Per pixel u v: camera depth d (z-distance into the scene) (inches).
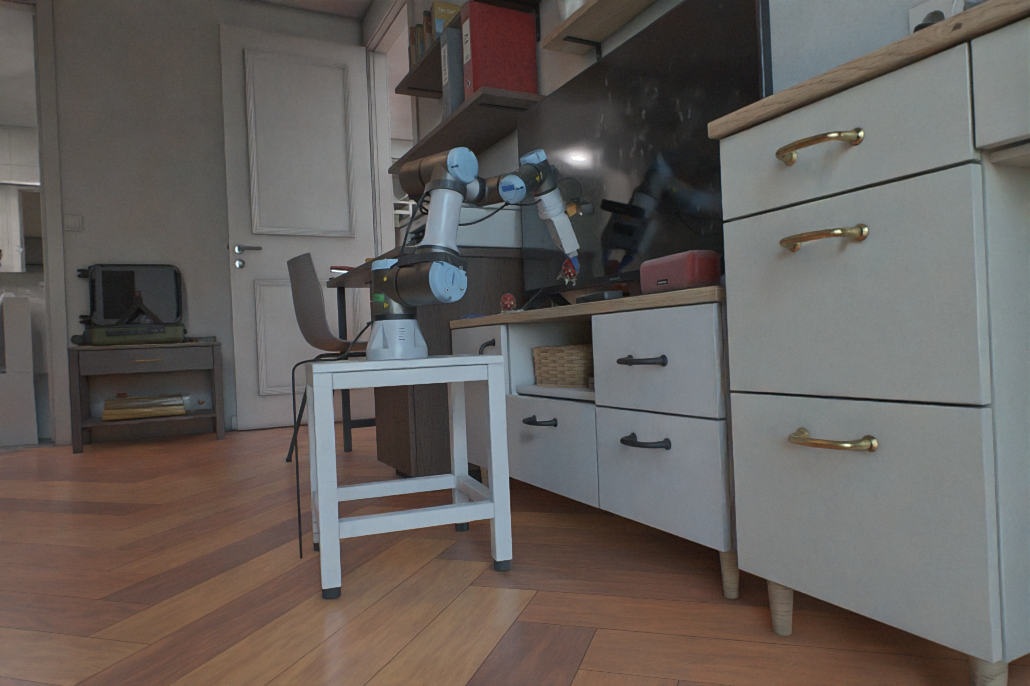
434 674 35.97
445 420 81.95
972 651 27.85
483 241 84.63
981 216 27.36
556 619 42.38
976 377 27.28
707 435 42.41
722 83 51.49
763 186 36.60
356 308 166.07
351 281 107.46
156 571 55.48
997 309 27.62
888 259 30.42
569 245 63.71
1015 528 27.92
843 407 32.77
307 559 56.87
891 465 30.68
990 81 26.39
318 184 162.84
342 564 55.15
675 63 56.09
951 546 28.44
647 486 48.04
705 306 42.11
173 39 153.64
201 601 48.21
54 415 141.99
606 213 65.73
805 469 34.89
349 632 41.79
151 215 150.95
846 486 32.79
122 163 148.56
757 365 37.48
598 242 67.15
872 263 31.12
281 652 39.43
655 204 59.10
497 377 51.81
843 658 35.75
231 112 154.34
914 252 29.34
